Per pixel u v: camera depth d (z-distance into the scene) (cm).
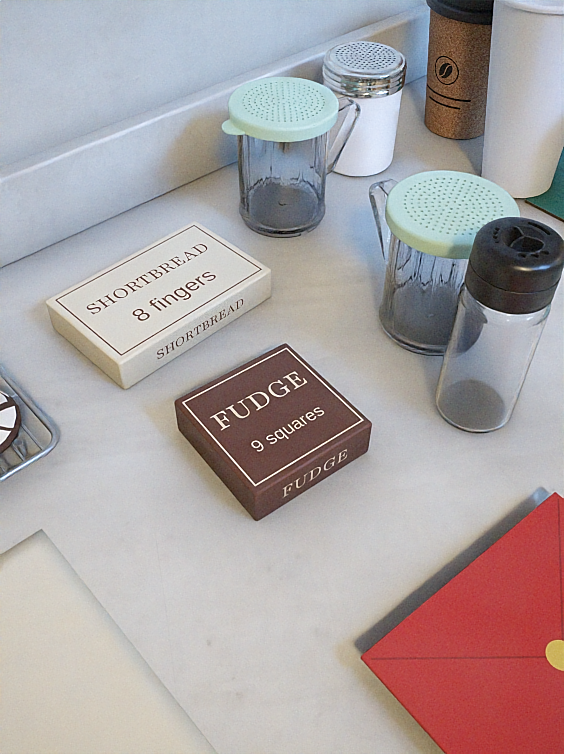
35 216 56.2
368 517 42.1
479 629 36.1
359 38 69.6
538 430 46.6
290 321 53.2
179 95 62.5
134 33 56.4
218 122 63.4
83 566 39.9
